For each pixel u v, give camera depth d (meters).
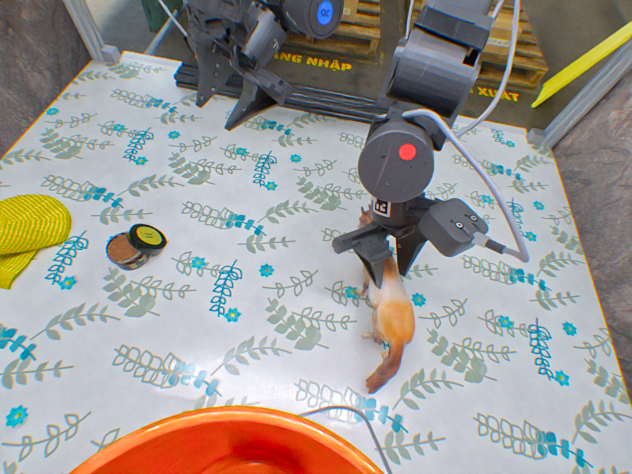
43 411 0.409
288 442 0.258
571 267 0.603
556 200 0.687
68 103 0.688
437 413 0.454
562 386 0.490
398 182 0.269
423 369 0.483
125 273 0.512
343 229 0.595
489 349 0.508
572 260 0.611
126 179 0.603
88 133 0.651
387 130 0.255
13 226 0.474
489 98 2.051
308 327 0.497
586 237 0.624
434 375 0.480
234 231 0.570
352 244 0.355
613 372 0.509
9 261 0.497
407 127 0.259
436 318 0.525
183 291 0.506
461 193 0.669
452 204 0.311
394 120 0.277
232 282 0.522
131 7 2.173
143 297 0.495
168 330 0.474
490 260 0.593
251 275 0.531
